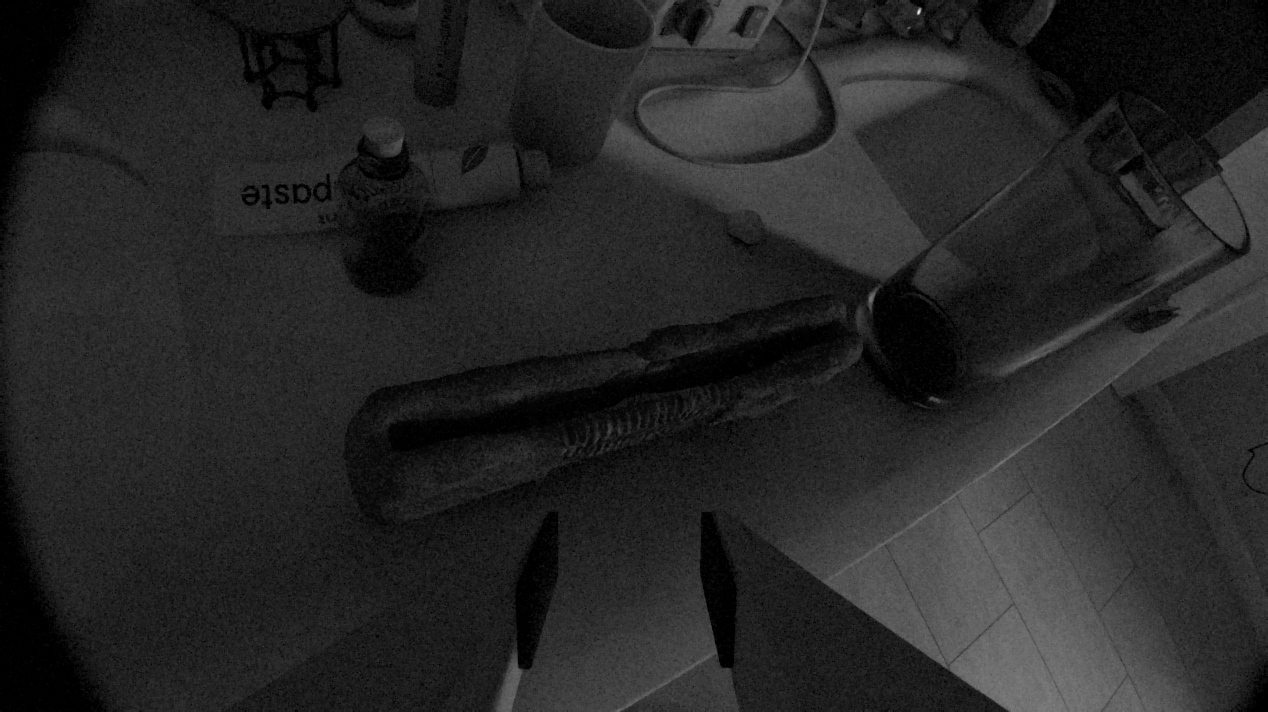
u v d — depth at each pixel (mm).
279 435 252
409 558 251
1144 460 2001
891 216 499
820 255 441
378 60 365
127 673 189
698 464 326
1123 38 737
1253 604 1884
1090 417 1972
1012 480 1679
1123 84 756
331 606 231
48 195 314
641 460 314
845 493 355
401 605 72
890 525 357
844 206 479
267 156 307
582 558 280
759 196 445
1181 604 1754
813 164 489
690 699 1081
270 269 282
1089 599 1595
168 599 208
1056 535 1653
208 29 326
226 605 216
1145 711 1496
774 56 542
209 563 220
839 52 595
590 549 283
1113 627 1586
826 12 617
